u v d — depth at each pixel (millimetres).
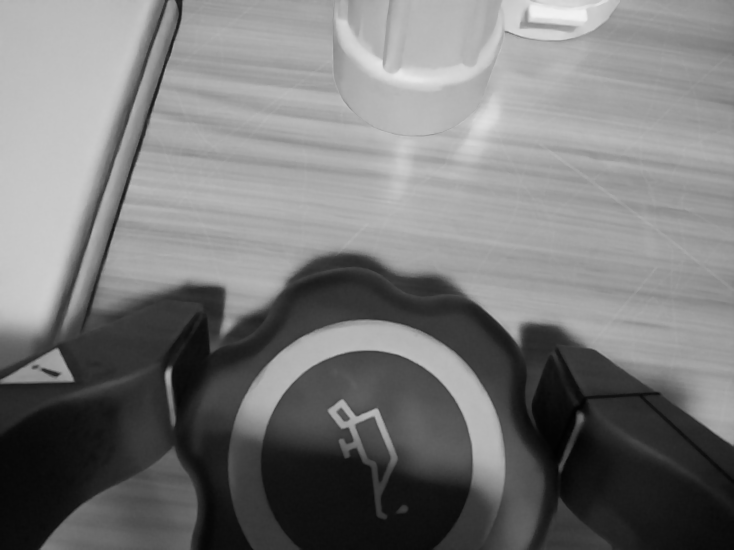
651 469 73
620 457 77
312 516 80
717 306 119
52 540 100
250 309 115
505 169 127
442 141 129
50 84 112
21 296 98
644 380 114
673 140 132
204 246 119
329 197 123
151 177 123
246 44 135
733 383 114
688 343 116
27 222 102
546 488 82
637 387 88
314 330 88
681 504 71
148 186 123
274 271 118
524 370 89
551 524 82
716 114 134
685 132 132
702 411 112
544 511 81
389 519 80
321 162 126
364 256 119
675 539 72
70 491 76
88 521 101
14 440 64
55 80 112
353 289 90
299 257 119
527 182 126
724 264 122
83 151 107
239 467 81
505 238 122
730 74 138
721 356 116
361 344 88
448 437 84
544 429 97
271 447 82
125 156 118
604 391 85
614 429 77
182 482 104
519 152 129
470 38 102
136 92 119
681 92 136
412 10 94
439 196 124
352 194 124
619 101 134
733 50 141
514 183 126
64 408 70
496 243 122
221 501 80
